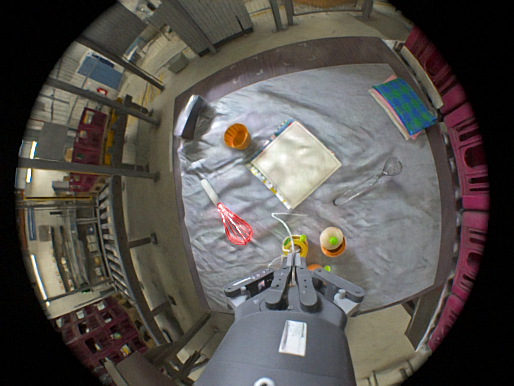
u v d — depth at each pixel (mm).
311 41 278
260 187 349
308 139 303
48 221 1342
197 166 417
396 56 172
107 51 531
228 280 387
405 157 216
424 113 165
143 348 808
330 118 285
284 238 330
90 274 2306
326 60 271
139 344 800
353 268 268
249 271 362
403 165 220
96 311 723
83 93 492
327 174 292
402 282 209
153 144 1516
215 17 737
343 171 280
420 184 200
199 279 431
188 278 1308
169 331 1633
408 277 202
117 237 1029
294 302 83
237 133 370
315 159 299
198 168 417
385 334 583
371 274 249
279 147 328
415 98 171
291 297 90
